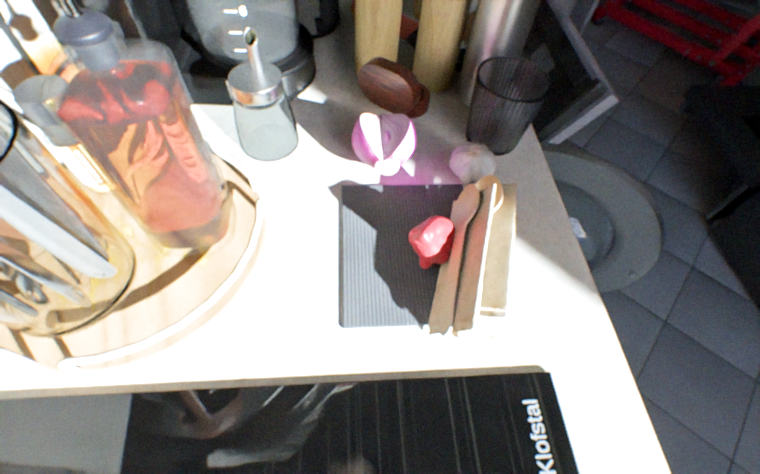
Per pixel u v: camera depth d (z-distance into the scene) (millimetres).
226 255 373
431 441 303
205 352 334
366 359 339
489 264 363
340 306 364
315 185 442
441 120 515
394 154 409
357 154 432
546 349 353
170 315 338
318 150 472
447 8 449
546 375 336
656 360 1286
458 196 442
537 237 421
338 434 302
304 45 505
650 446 315
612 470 304
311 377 328
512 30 430
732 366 1291
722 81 2107
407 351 345
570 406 328
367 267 385
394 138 420
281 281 375
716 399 1229
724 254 1539
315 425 304
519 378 333
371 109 519
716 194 1714
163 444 291
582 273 400
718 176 1776
